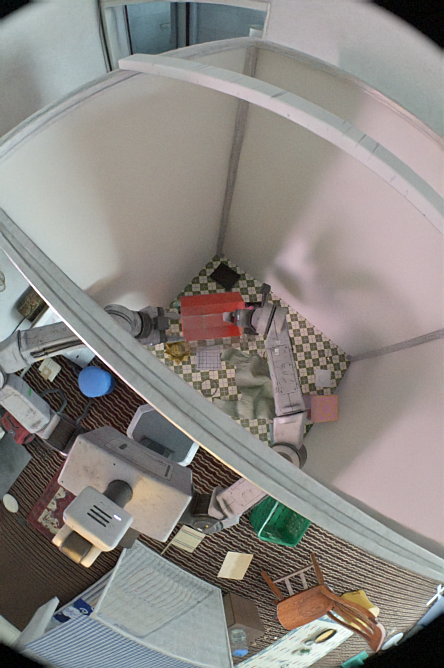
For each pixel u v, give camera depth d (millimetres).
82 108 230
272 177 638
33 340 475
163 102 322
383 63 298
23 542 1480
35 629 781
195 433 116
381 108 277
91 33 559
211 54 265
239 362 1097
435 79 227
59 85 719
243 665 1090
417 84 282
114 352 125
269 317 575
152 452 767
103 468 556
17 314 1623
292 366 550
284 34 384
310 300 1017
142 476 556
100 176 356
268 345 573
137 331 588
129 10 943
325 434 887
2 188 225
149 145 387
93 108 243
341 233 631
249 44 285
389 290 646
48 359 1903
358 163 423
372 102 280
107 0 392
